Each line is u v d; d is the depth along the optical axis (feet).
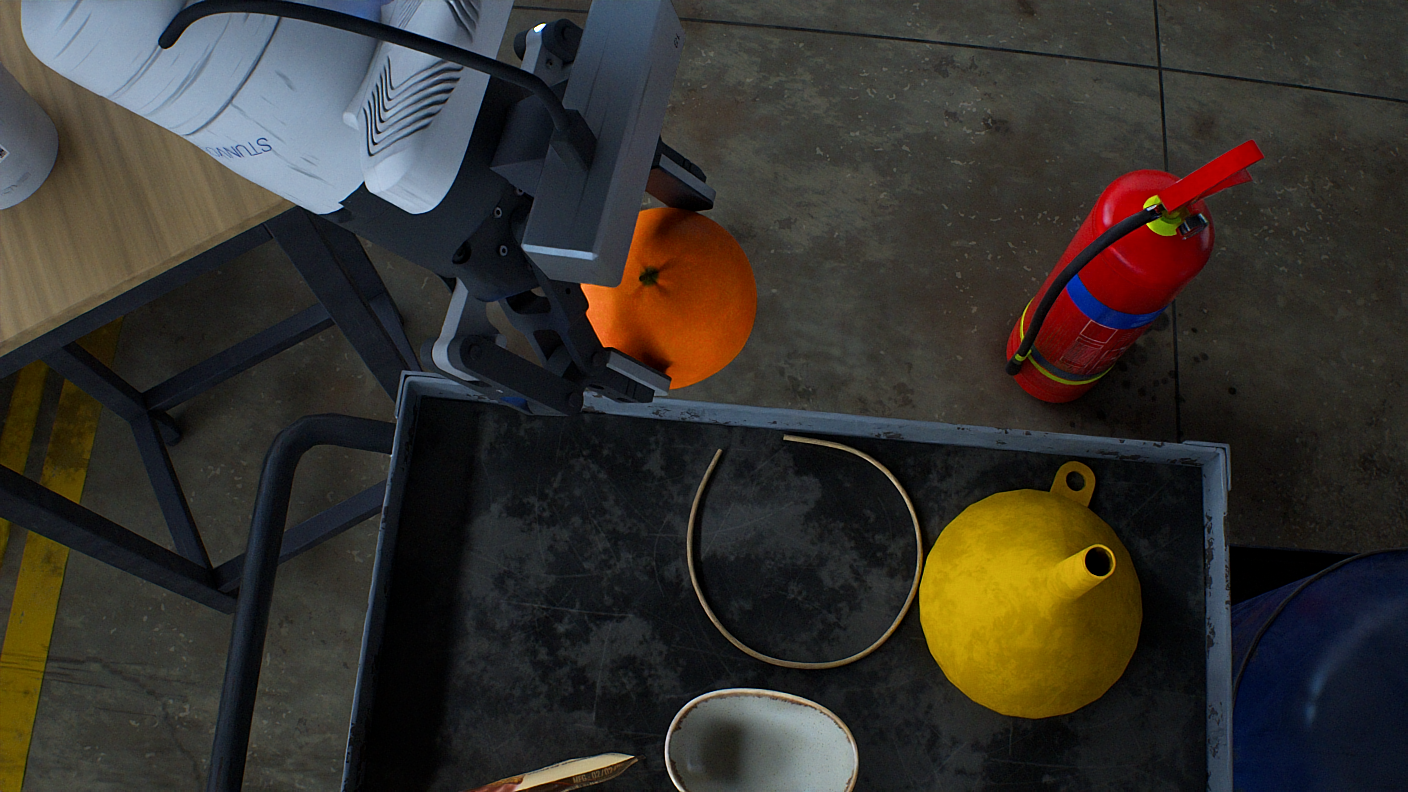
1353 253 6.000
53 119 2.883
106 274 2.753
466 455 2.718
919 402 5.689
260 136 1.154
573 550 2.657
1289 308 5.892
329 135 1.174
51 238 2.780
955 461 2.741
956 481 2.726
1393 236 6.039
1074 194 6.055
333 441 2.633
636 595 2.630
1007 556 2.484
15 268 2.754
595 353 1.504
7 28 2.967
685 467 2.722
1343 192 6.110
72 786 5.033
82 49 1.032
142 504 5.441
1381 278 5.960
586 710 2.550
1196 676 2.599
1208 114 6.230
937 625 2.563
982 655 2.496
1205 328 5.845
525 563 2.645
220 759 2.366
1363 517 5.562
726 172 6.041
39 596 5.288
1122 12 6.417
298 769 5.096
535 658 2.582
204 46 1.071
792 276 5.873
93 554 3.953
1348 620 3.259
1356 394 5.758
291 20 1.115
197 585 4.716
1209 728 2.562
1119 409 5.703
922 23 6.351
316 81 1.141
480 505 2.683
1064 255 4.834
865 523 2.692
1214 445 2.664
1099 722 2.565
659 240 1.617
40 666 5.188
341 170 1.208
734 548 2.667
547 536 2.665
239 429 5.567
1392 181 6.142
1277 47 6.383
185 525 4.974
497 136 1.292
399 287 5.808
